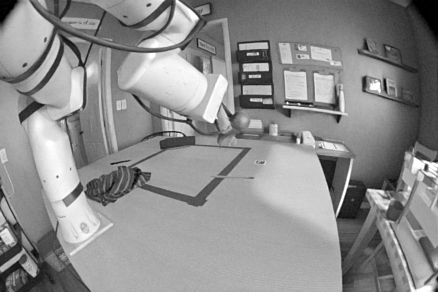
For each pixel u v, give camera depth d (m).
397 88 0.729
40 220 0.793
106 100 1.493
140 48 0.129
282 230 0.355
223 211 0.452
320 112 1.317
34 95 0.118
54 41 0.087
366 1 0.453
